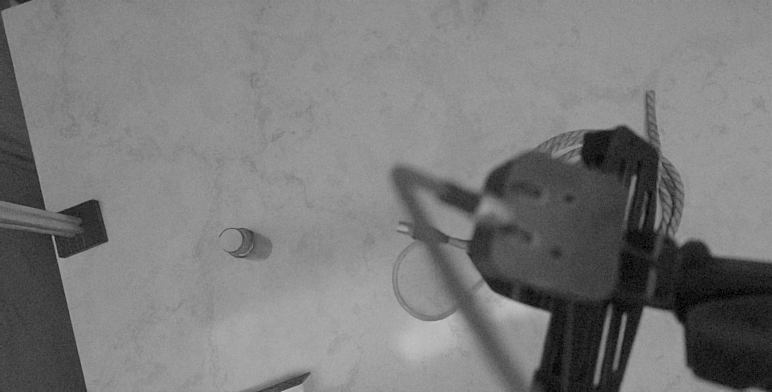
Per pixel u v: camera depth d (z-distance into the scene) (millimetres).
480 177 542
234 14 601
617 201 147
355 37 589
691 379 486
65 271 528
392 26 591
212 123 566
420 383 491
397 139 556
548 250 142
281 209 539
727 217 525
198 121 567
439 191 128
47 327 905
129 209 543
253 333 507
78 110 574
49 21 605
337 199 540
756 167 537
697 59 571
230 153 556
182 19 601
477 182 541
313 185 545
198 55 588
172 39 594
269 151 556
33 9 609
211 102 573
